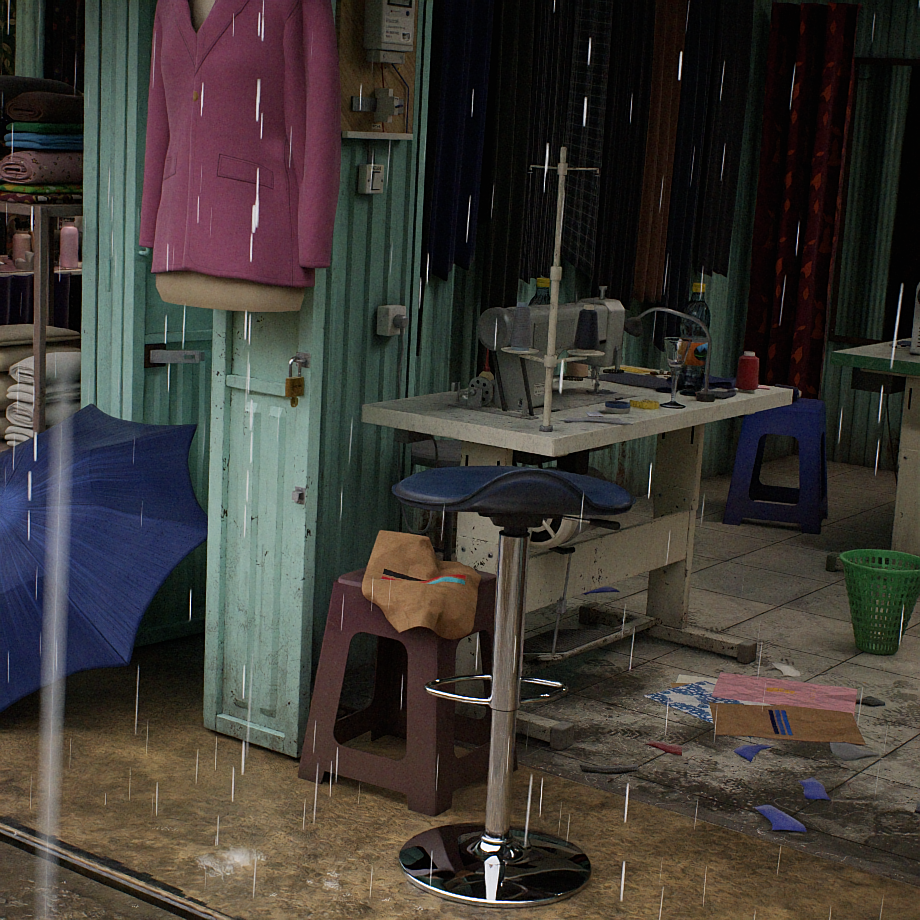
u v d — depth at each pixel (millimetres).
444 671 3753
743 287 7540
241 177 3619
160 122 3768
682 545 4988
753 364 4781
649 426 4299
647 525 4806
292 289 3698
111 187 4641
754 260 7308
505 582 3379
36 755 3975
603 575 4655
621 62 6249
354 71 4305
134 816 3665
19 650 4102
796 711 4531
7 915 3224
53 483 4286
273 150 3624
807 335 7223
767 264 7320
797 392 6719
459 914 3294
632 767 4090
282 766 3987
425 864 3448
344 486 4557
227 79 3577
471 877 3390
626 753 4185
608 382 4866
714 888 3466
